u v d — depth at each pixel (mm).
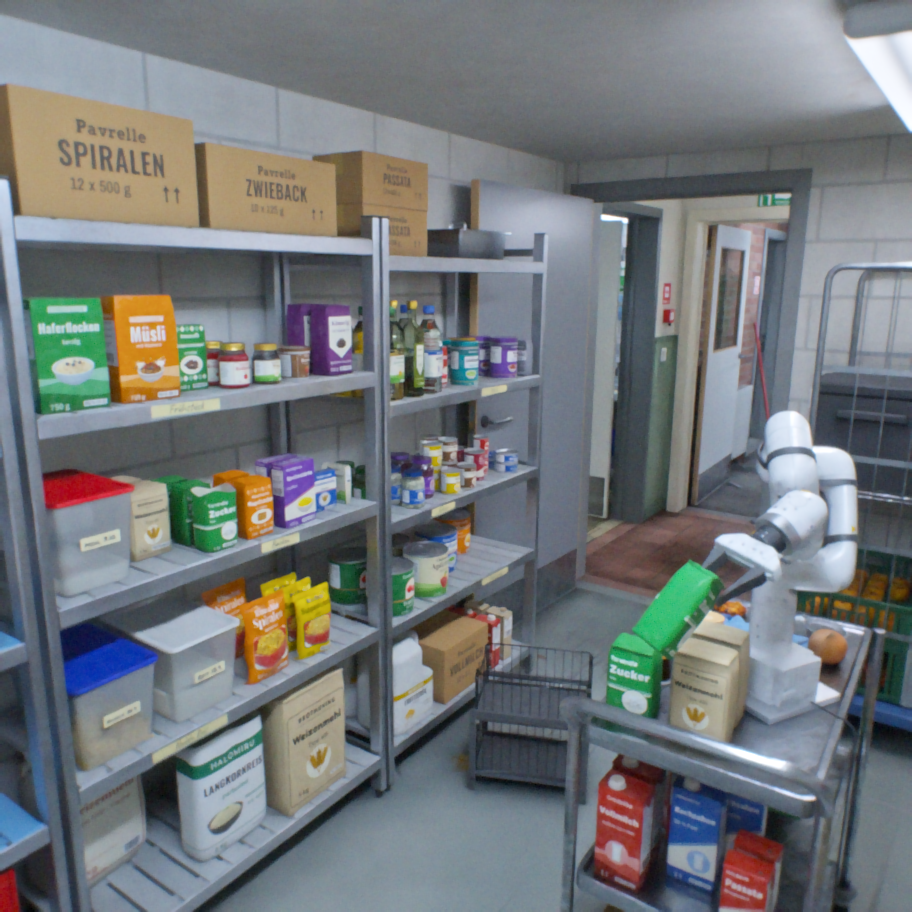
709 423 5803
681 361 5403
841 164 3171
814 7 1637
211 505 1817
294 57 2042
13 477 1417
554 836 2346
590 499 5484
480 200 3055
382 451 2288
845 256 3221
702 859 1432
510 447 3485
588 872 1484
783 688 1442
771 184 3319
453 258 2433
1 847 1502
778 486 1363
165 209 1613
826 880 1889
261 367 1898
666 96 2441
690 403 5551
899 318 3148
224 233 1721
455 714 2998
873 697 1805
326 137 2552
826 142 3188
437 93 2426
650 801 1419
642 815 1398
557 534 3958
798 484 1340
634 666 1390
